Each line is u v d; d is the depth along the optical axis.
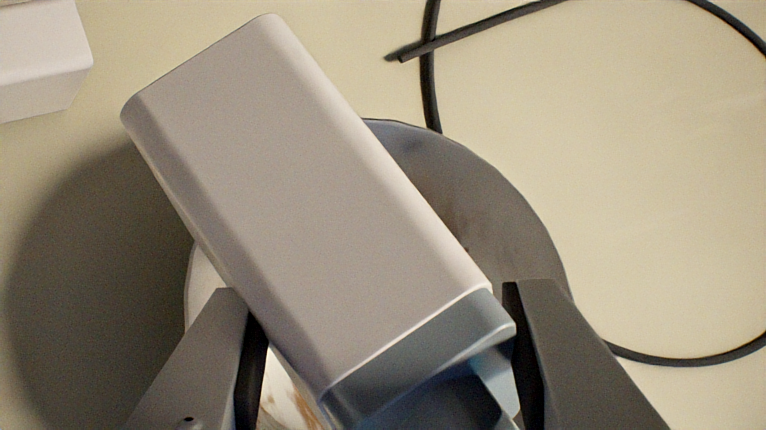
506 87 0.557
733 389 0.555
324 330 0.168
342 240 0.173
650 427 0.146
